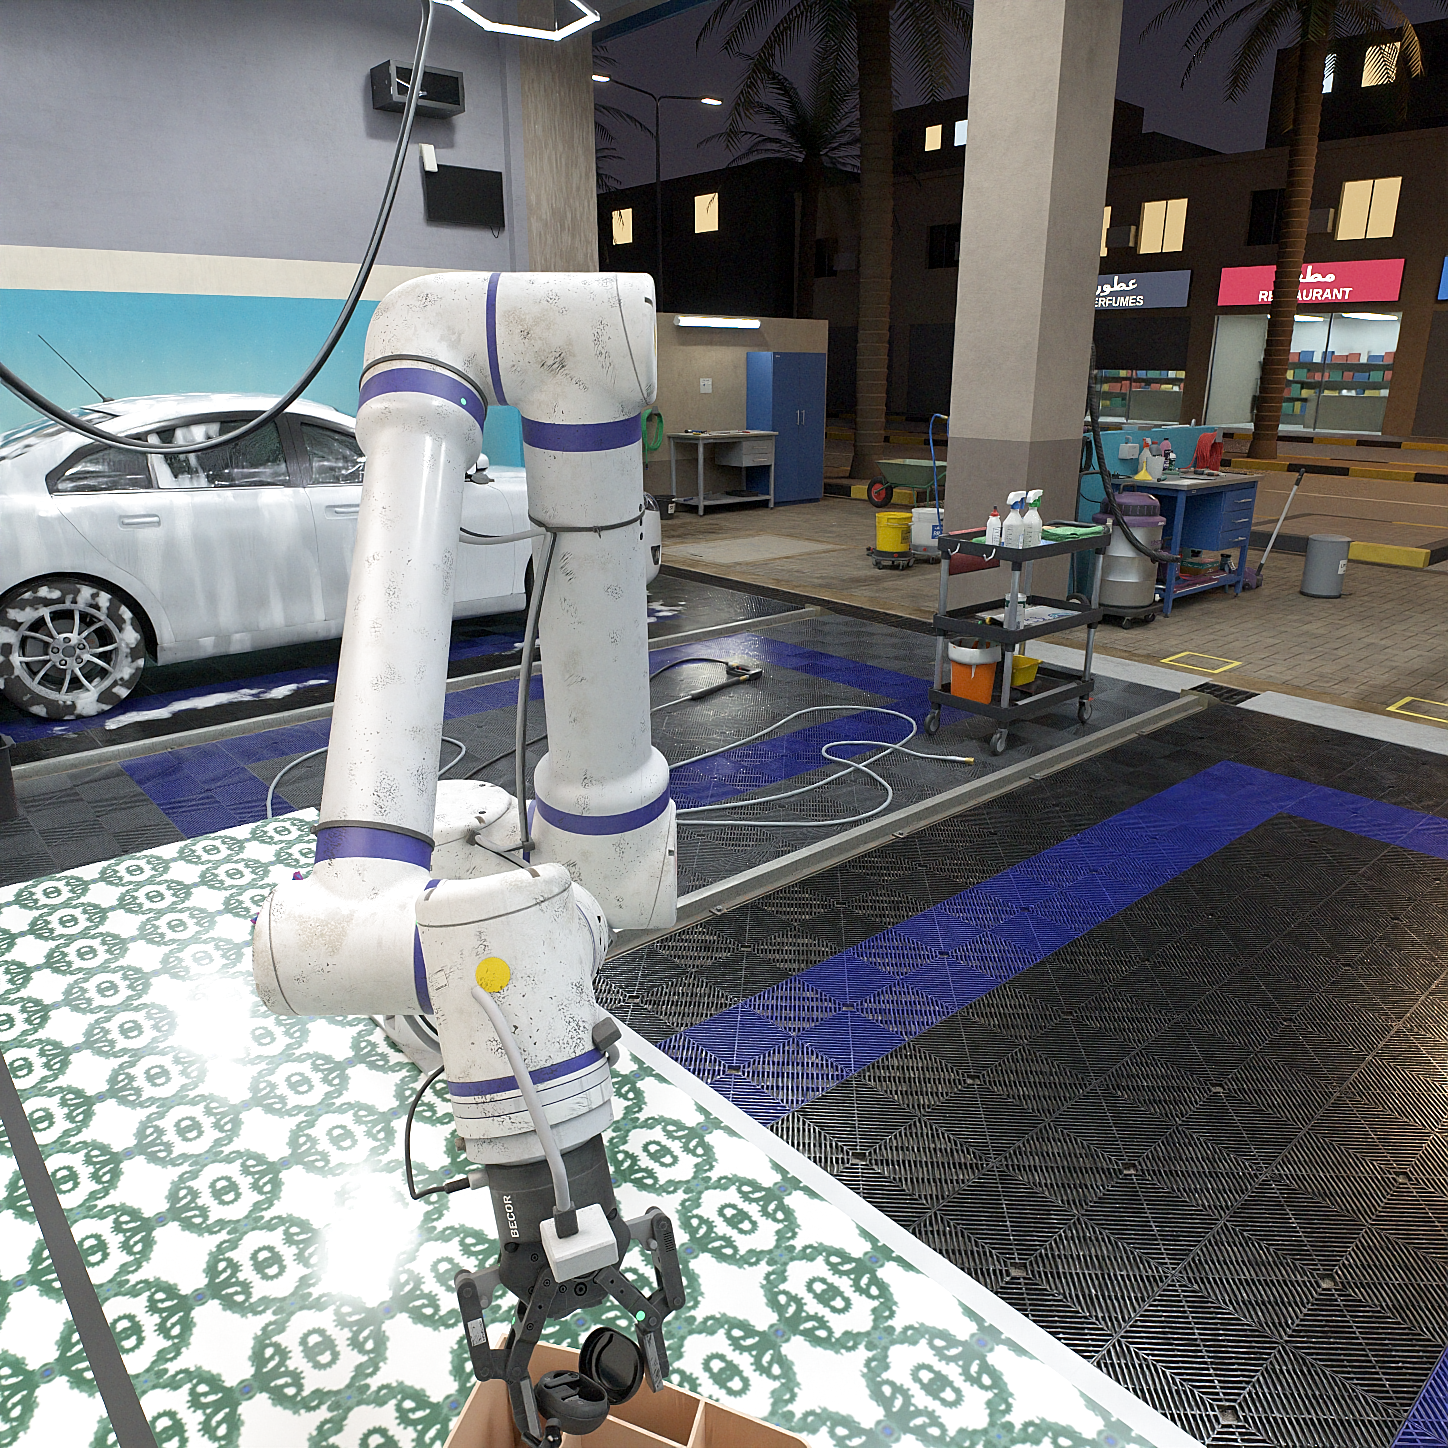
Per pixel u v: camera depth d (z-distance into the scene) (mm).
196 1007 1369
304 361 8240
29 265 6926
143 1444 802
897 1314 926
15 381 3818
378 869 780
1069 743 4622
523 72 8719
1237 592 7934
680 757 4555
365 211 8264
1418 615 7392
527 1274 646
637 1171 1094
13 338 6967
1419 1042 2617
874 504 12959
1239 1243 2021
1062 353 6298
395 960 749
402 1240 1003
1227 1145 2269
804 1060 2557
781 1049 2599
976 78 6043
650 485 12211
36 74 6693
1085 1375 870
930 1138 2295
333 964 748
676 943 3087
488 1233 1012
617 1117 1173
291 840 1860
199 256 7580
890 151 13630
